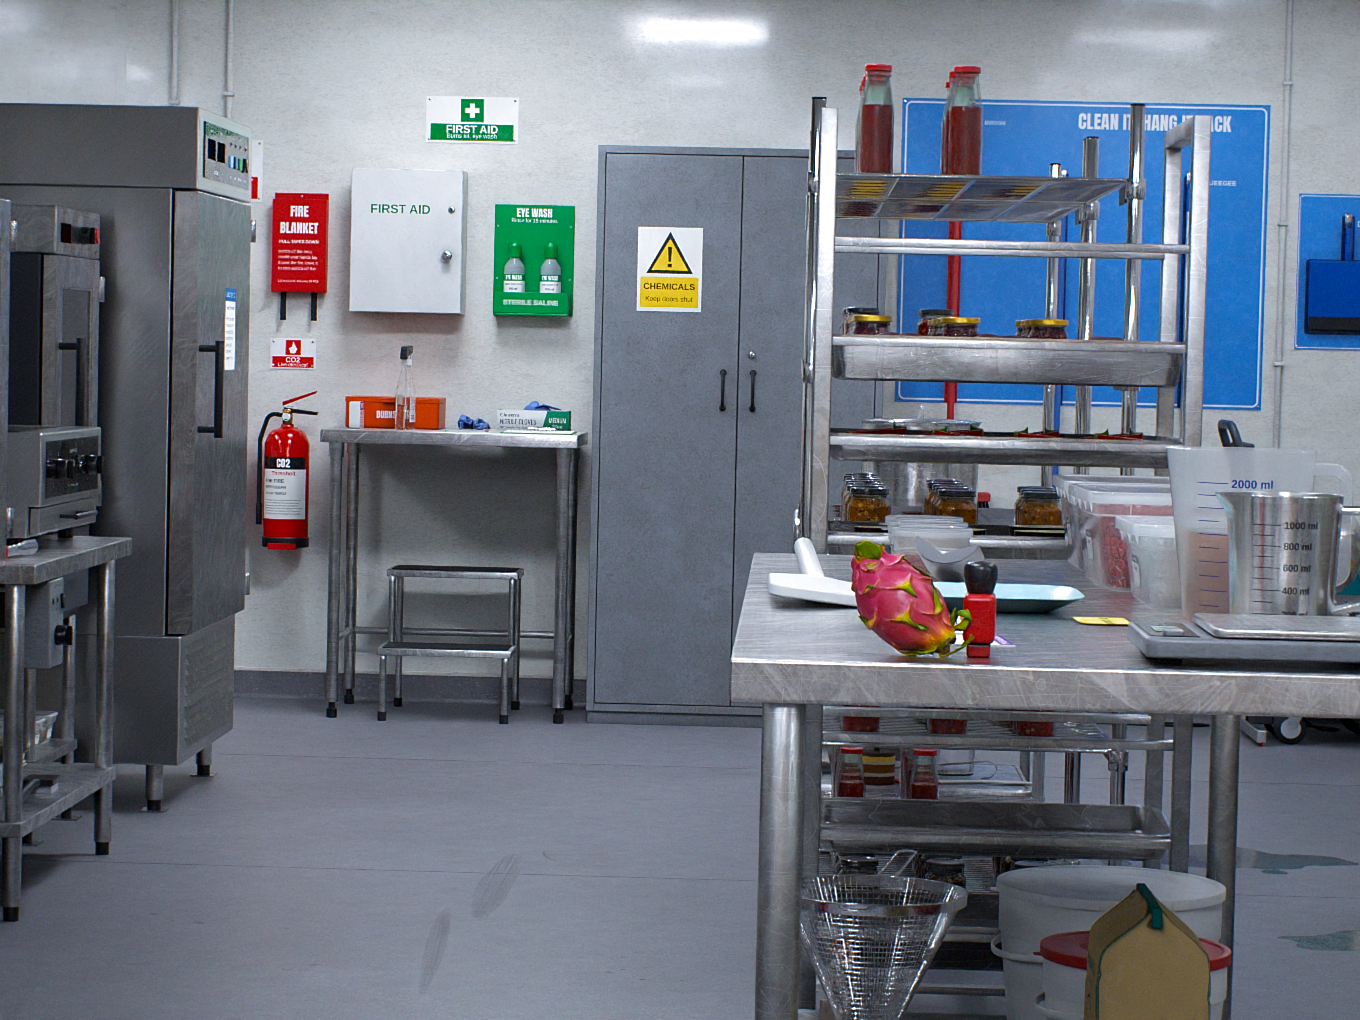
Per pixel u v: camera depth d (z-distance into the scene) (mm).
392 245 10808
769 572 4241
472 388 10971
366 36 10928
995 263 10885
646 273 10451
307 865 7562
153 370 8272
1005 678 3047
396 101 10935
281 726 10255
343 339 10979
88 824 8115
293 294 10978
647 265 10449
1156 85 10841
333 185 10956
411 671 11018
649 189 10439
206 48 10950
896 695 3052
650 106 10905
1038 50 10850
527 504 10982
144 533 8292
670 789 9005
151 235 8256
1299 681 3037
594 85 10908
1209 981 3676
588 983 6242
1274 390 10861
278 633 11033
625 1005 6042
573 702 11003
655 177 10437
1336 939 6906
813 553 4260
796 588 3681
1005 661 3086
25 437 7032
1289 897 7433
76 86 10972
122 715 8316
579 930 6805
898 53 10867
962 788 7665
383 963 6395
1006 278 10886
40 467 7034
